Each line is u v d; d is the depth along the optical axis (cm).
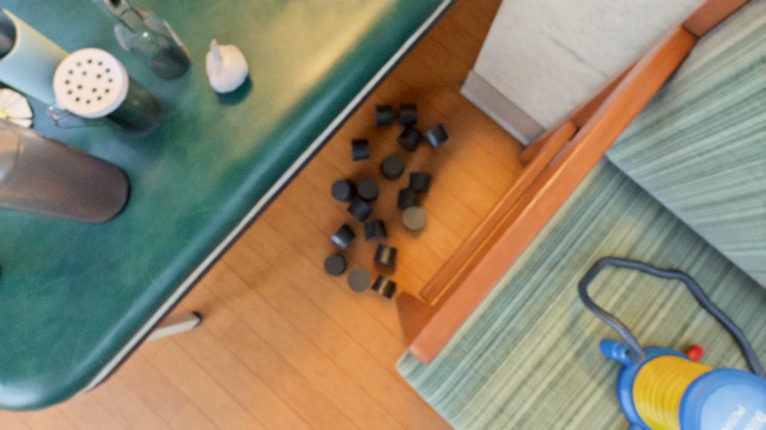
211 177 55.4
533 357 56.6
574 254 58.3
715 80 38.5
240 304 103.4
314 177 107.4
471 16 112.9
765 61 34.0
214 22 58.3
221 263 104.6
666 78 41.6
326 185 107.1
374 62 59.7
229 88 54.4
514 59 85.9
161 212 55.0
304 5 58.7
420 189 101.6
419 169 107.6
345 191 101.2
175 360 101.7
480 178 107.3
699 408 43.4
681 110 43.0
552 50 76.2
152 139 56.1
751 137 39.2
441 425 99.7
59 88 46.8
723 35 38.1
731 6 37.9
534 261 58.4
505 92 98.1
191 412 100.2
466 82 106.3
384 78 66.4
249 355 101.8
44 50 48.3
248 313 103.1
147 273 54.4
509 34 80.9
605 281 57.5
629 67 51.1
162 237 54.6
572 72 77.1
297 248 105.1
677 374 49.0
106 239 54.7
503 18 78.5
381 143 108.5
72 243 54.6
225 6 58.6
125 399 100.6
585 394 55.9
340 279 104.1
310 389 100.8
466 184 107.1
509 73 91.0
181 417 100.0
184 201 55.1
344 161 107.9
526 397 56.2
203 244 56.2
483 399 56.5
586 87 77.7
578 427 55.5
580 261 58.1
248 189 56.7
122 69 47.5
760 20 34.1
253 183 56.8
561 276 57.8
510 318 57.4
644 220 59.0
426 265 104.5
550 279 57.8
